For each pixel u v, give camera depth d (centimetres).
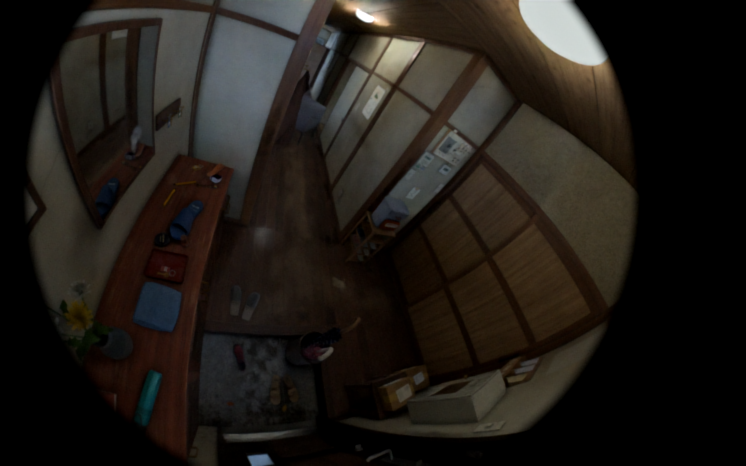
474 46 112.7
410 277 221.9
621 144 43.9
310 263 205.6
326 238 241.2
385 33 258.2
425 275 203.9
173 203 88.1
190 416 45.6
